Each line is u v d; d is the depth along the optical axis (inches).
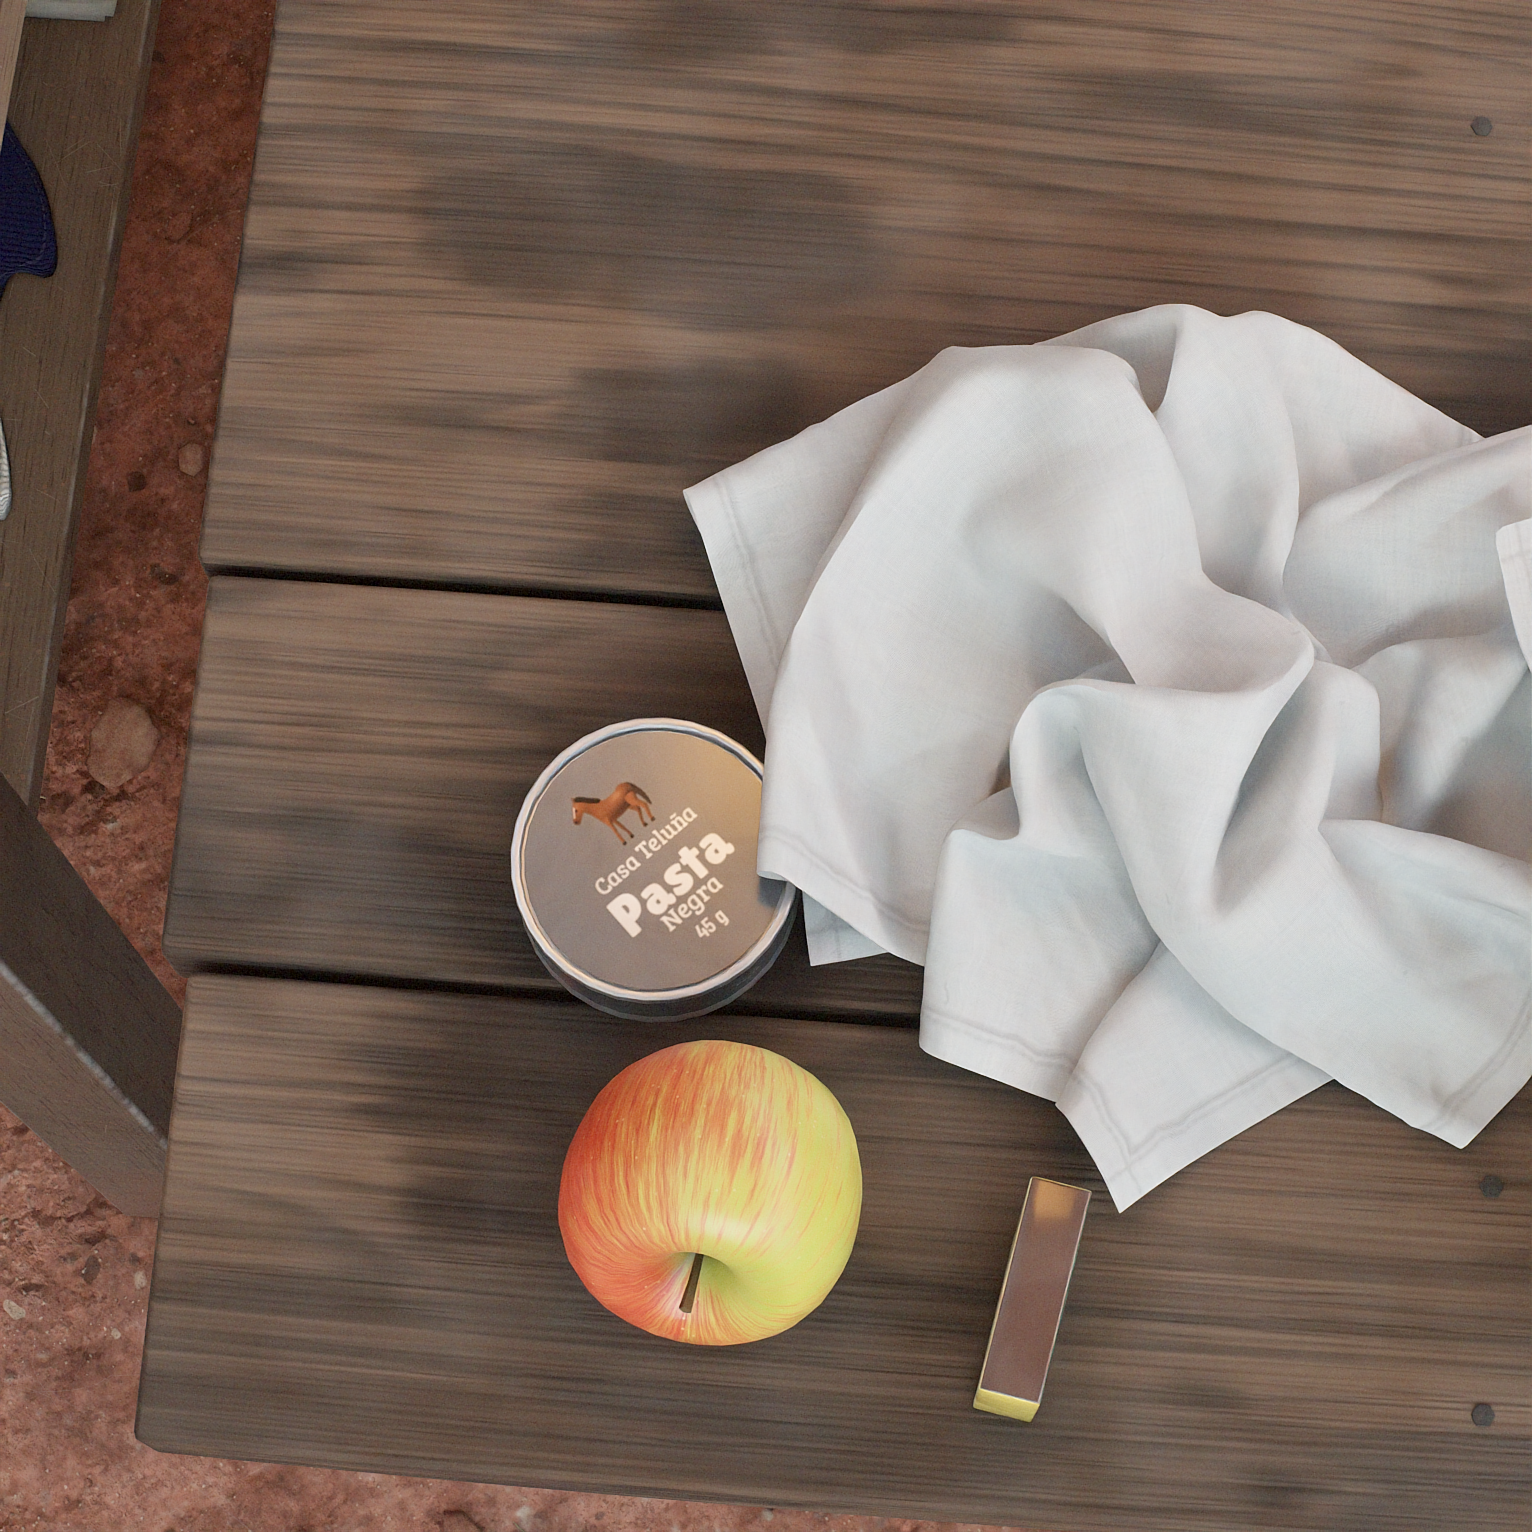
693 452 36.72
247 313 37.30
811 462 35.95
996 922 34.62
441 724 35.95
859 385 36.89
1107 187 37.49
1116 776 33.89
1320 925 33.60
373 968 35.26
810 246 37.36
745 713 35.91
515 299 37.27
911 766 35.36
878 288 37.21
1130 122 37.70
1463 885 34.19
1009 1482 33.63
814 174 37.60
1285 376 36.29
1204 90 37.79
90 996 49.09
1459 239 37.23
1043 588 35.16
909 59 37.98
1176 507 34.75
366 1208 34.53
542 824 34.71
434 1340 34.15
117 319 67.41
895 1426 33.81
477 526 36.54
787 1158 31.93
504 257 37.41
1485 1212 34.25
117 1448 61.28
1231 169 37.52
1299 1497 33.51
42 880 45.84
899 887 35.08
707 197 37.56
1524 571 34.44
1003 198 37.47
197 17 69.29
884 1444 33.76
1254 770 34.83
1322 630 35.95
